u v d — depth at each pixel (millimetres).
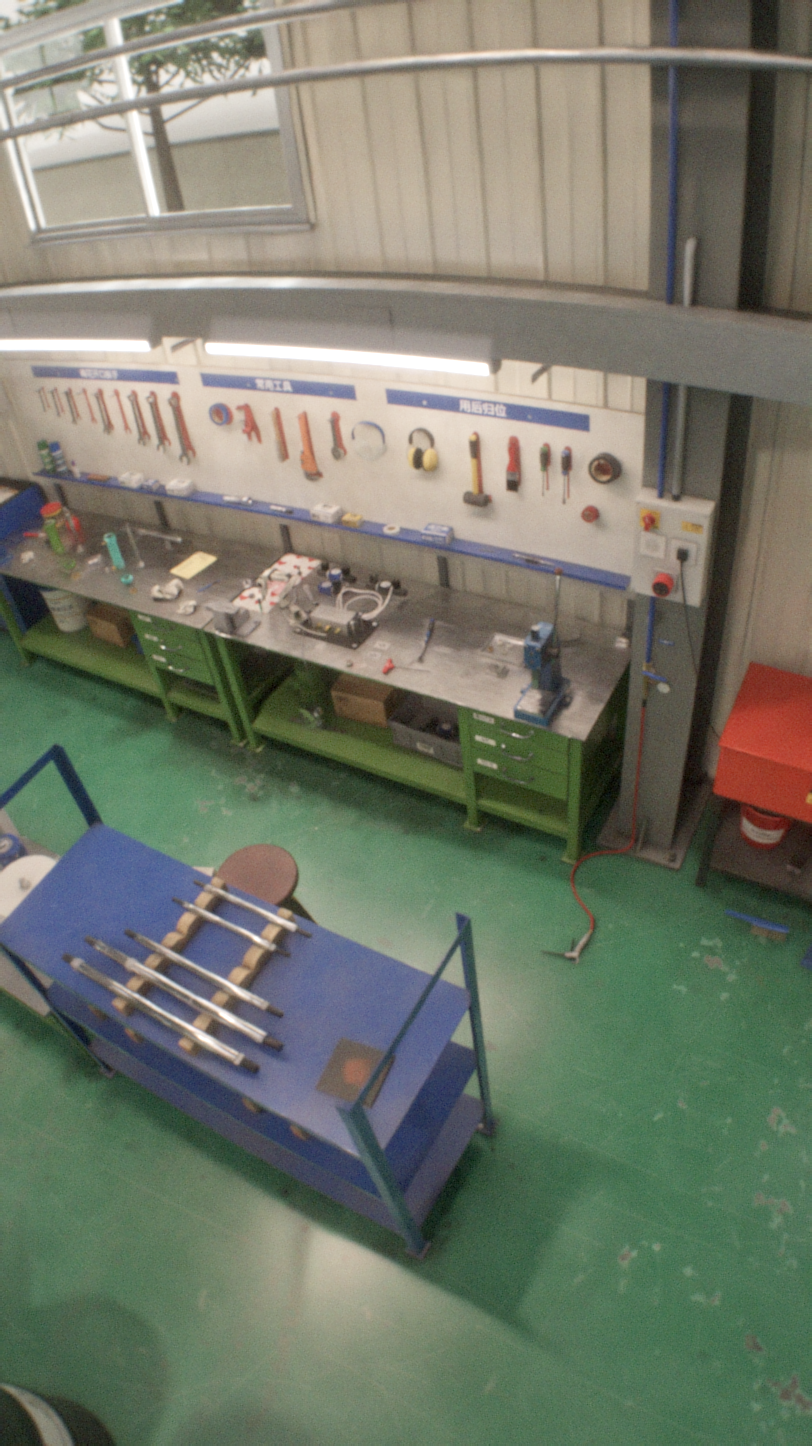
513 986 3457
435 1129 2445
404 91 2608
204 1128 3097
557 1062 3195
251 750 4588
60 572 4583
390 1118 2091
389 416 3565
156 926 2582
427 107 2618
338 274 3182
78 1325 2542
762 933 3507
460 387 3364
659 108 1914
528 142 2560
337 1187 2719
